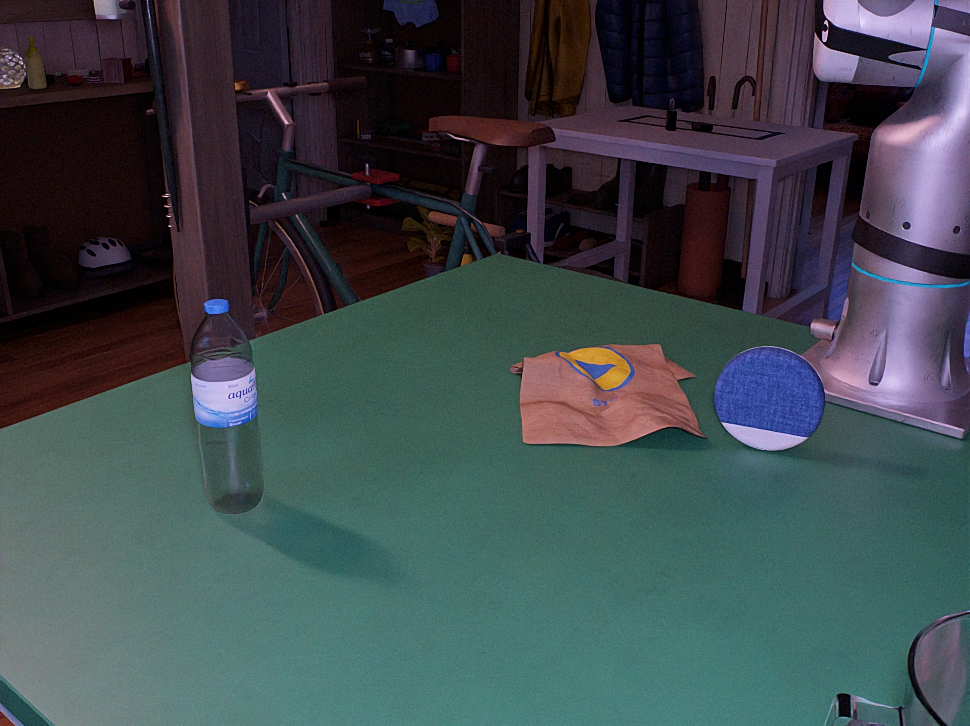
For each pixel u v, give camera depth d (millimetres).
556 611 669
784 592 691
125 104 3916
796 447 900
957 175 894
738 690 596
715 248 3834
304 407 969
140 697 583
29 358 3237
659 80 3866
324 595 682
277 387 1014
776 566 721
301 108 4676
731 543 749
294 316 3648
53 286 3554
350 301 2160
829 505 803
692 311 1251
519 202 4487
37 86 3220
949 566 721
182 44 1529
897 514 791
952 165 891
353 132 4855
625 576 708
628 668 614
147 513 779
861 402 970
